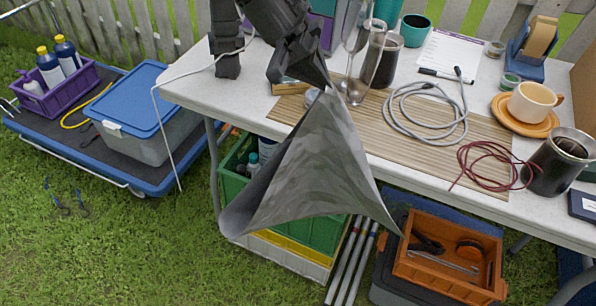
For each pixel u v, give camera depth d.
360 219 1.461
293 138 0.527
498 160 0.743
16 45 2.201
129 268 1.309
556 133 0.660
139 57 1.933
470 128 0.803
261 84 0.891
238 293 1.255
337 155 0.564
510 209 0.667
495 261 1.068
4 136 1.715
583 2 0.980
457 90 0.894
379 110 0.835
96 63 1.821
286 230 1.141
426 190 0.721
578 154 0.660
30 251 1.353
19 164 1.610
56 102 1.530
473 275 1.120
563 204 0.677
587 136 0.645
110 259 1.343
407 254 1.161
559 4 0.985
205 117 1.032
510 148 0.766
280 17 0.392
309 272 1.279
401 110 0.831
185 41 1.705
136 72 1.465
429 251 1.164
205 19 1.565
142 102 1.347
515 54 0.936
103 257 1.348
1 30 2.273
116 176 1.369
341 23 0.947
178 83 0.884
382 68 0.844
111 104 1.336
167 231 1.426
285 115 0.816
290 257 1.267
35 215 1.434
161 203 1.500
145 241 1.396
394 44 0.862
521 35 0.919
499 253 1.081
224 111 0.829
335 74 0.921
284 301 1.242
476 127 0.805
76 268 1.316
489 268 1.155
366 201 0.609
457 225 1.142
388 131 0.790
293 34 0.415
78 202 1.503
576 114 0.834
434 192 0.715
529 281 1.326
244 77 0.907
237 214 0.603
